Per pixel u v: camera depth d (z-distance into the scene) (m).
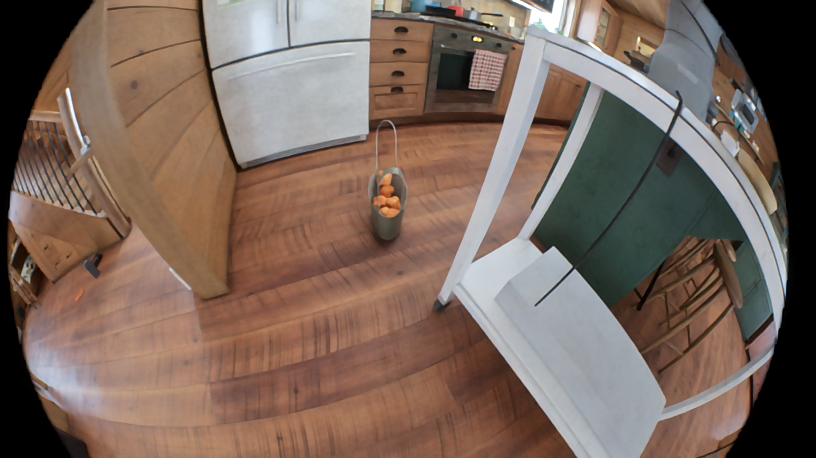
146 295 0.746
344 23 0.919
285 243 1.016
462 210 1.219
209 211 0.829
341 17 0.884
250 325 0.765
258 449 0.491
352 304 0.863
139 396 0.447
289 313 0.816
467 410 0.640
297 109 1.218
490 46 1.384
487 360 0.750
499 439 0.568
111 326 0.578
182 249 0.589
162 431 0.401
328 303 0.857
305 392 0.647
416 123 1.889
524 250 0.787
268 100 1.093
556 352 0.490
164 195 0.486
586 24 1.602
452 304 0.886
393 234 0.985
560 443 0.525
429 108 1.694
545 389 0.489
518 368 0.546
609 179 0.668
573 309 0.533
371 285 0.918
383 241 1.058
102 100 0.160
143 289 0.760
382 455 0.540
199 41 0.614
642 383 0.367
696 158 0.103
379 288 0.912
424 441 0.575
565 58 0.203
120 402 0.374
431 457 0.540
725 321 0.653
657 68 0.117
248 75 0.925
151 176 0.415
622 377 0.394
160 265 0.863
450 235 1.104
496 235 1.125
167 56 0.384
